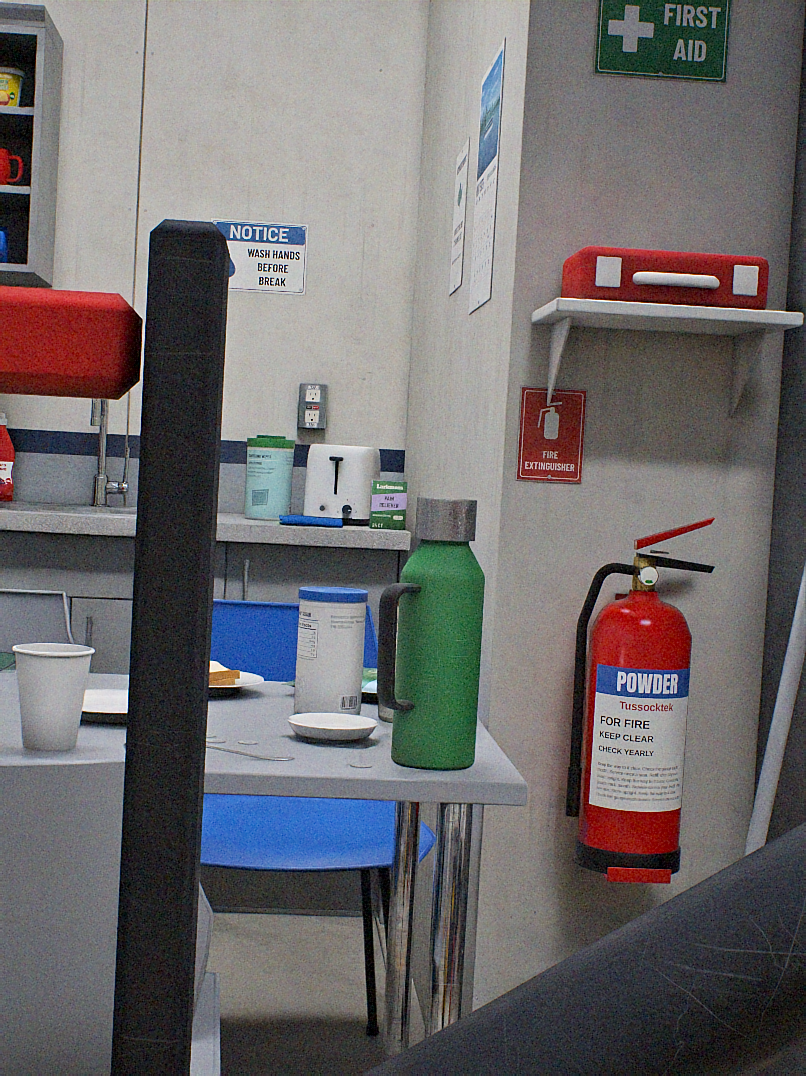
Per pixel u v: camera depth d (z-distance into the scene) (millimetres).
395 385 4312
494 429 2544
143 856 230
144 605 228
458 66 3408
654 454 2447
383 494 3808
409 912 2408
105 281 4243
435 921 1828
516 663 2448
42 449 4254
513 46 2549
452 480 3117
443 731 1811
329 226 4277
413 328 4249
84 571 3701
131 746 230
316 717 2024
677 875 2483
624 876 2291
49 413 4250
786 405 2419
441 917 1822
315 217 4274
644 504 2450
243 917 3790
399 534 3709
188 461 228
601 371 2435
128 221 4239
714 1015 236
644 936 244
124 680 2384
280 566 3733
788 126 2436
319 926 3751
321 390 4253
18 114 3896
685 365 2444
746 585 2468
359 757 1870
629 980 240
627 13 2407
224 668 2332
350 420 4308
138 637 229
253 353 4280
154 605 228
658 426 2445
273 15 4239
